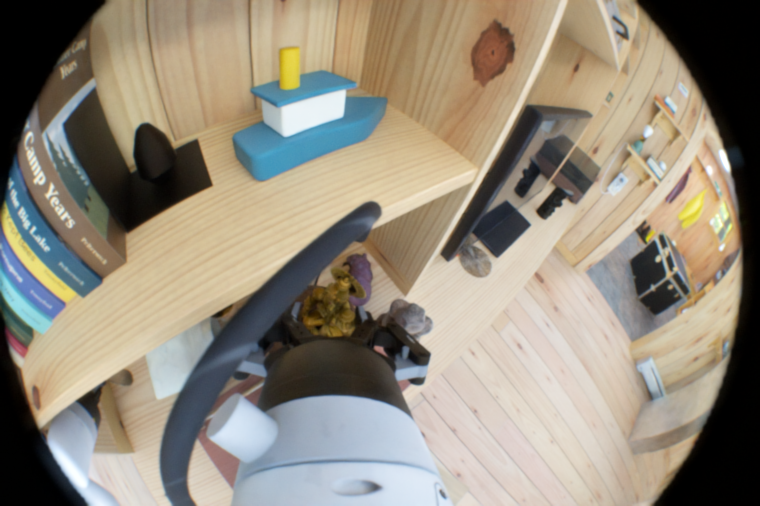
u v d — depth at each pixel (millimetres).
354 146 254
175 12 106
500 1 125
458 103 242
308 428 63
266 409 78
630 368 1163
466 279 621
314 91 176
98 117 107
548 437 917
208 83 209
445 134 282
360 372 97
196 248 165
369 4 228
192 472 291
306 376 90
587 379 1110
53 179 54
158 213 174
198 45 161
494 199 399
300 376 91
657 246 1393
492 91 201
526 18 120
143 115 176
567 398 1041
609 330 1328
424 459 62
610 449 819
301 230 187
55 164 52
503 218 635
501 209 514
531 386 1076
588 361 1178
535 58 143
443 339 530
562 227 824
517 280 646
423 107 284
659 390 925
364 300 496
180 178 198
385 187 225
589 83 492
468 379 1076
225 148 231
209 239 171
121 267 143
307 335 162
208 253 165
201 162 213
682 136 401
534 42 133
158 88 172
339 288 219
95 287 125
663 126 541
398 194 222
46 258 69
